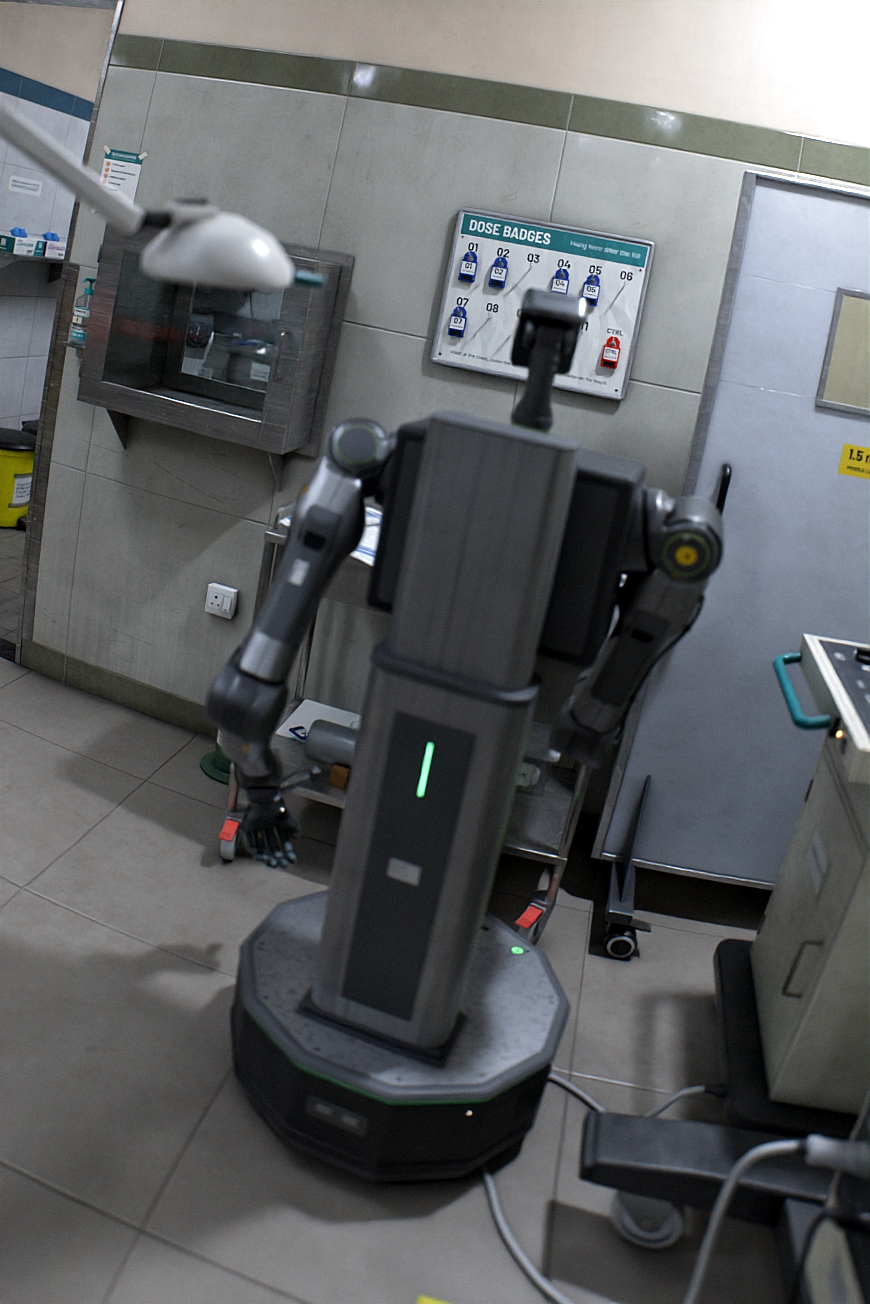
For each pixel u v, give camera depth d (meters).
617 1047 1.608
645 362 2.439
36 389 4.586
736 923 2.112
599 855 2.141
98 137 2.722
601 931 2.028
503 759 1.235
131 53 2.707
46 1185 1.058
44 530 2.746
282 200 2.615
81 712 2.586
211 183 2.654
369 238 2.570
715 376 2.112
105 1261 0.982
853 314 2.346
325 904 1.619
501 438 1.260
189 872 1.964
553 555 1.262
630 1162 1.112
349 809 1.295
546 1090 1.461
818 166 2.365
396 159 2.559
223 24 2.661
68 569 2.730
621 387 2.435
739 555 2.104
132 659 2.690
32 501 2.749
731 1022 1.509
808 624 2.073
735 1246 1.154
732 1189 0.923
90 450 2.716
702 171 2.418
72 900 1.738
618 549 1.334
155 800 2.234
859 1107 1.268
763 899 2.235
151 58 2.695
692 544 1.360
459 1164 1.182
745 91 2.405
